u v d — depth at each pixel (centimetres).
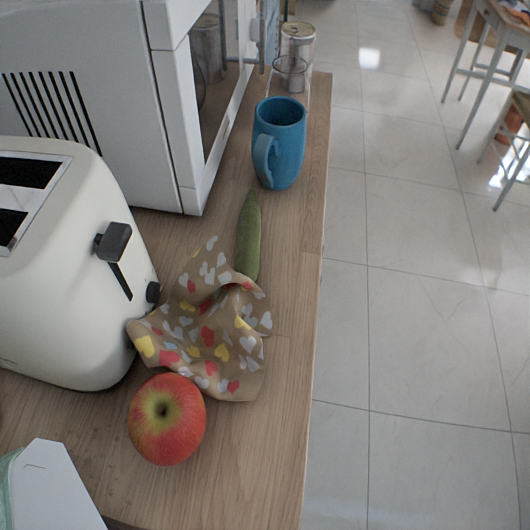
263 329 40.0
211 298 41.1
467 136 212.2
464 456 110.1
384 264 153.8
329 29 296.4
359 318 138.8
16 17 29.9
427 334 135.4
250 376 35.7
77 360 29.5
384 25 309.7
